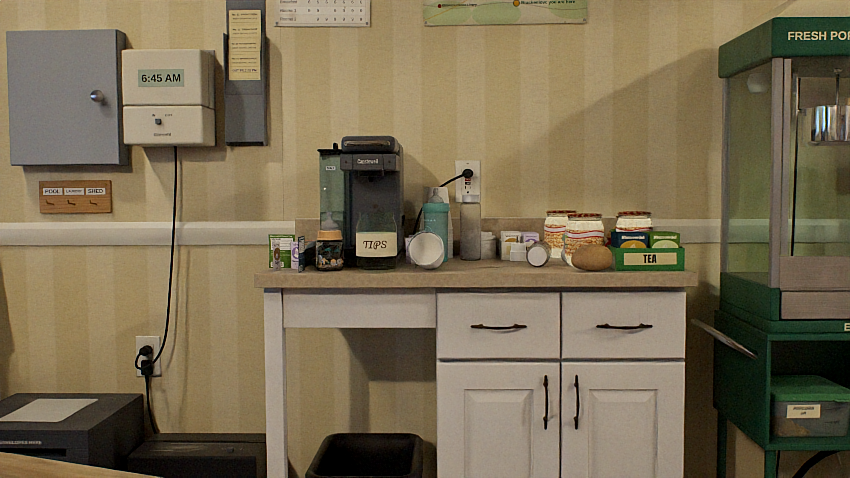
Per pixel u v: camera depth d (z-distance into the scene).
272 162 2.316
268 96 2.306
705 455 2.331
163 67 2.180
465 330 1.857
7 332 2.367
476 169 2.297
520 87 2.285
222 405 2.362
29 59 2.251
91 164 2.272
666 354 1.847
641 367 1.851
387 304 1.873
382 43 2.288
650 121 2.280
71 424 2.038
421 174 2.307
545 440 1.867
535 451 1.869
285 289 1.878
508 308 1.851
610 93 2.279
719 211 2.289
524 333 1.853
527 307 1.850
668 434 1.858
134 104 2.190
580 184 2.296
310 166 2.314
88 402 2.243
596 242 1.924
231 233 2.314
